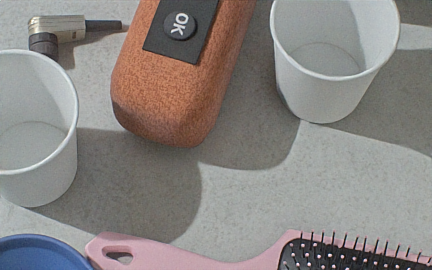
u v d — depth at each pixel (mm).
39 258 679
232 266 679
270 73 746
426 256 685
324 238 687
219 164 719
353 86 666
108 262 678
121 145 723
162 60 665
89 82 741
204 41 670
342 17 716
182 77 661
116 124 729
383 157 723
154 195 710
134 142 724
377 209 709
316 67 739
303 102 700
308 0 698
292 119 733
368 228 704
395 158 723
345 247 687
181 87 659
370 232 703
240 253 696
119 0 766
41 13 761
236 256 695
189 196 710
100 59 748
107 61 747
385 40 682
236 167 719
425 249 699
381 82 745
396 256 677
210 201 709
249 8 708
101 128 728
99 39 754
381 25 686
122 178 714
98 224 701
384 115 735
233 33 686
